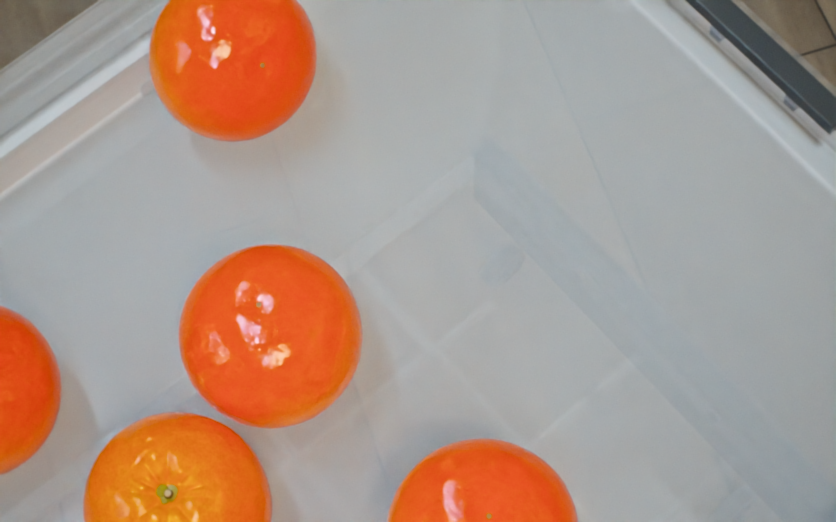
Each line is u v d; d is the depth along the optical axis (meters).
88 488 0.575
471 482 0.559
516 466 0.565
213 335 0.588
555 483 0.569
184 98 0.638
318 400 0.595
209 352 0.588
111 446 0.577
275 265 0.597
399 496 0.571
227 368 0.585
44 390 0.594
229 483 0.566
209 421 0.585
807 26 1.041
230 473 0.569
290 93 0.650
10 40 1.052
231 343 0.585
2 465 0.592
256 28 0.634
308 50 0.652
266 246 0.609
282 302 0.587
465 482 0.559
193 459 0.565
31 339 0.599
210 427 0.580
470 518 0.553
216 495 0.562
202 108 0.639
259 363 0.582
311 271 0.599
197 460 0.566
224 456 0.571
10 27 1.057
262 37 0.635
